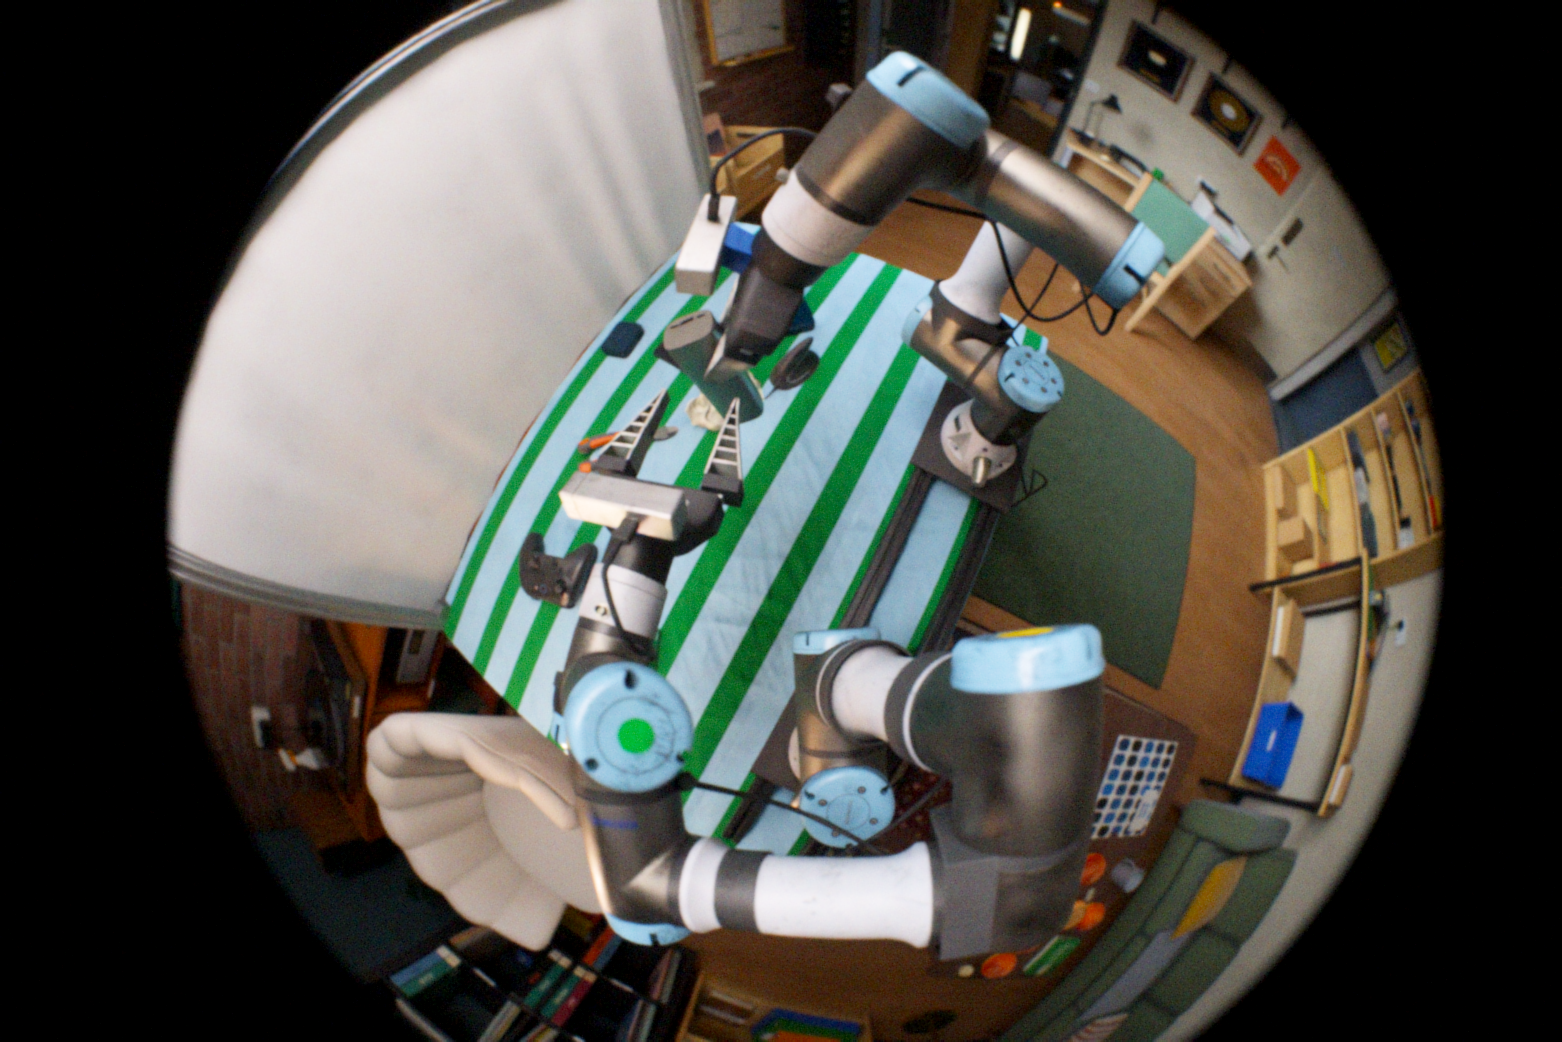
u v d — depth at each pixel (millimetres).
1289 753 631
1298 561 1086
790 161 1758
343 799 389
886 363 679
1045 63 2870
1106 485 1359
